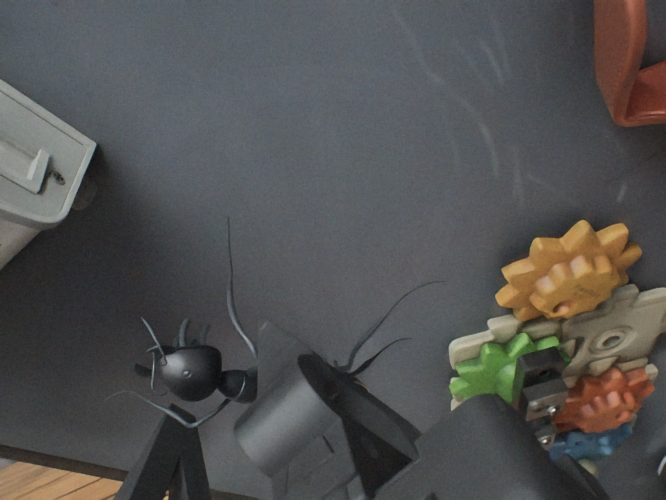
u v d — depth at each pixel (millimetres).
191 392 167
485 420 86
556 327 362
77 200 223
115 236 264
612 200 304
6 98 204
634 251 309
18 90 210
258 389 139
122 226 261
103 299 291
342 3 207
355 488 95
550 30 229
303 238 285
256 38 211
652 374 429
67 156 213
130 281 286
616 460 565
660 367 444
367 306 331
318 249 292
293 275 303
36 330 299
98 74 210
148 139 232
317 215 276
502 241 312
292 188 262
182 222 265
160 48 208
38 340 305
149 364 335
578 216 308
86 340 311
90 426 369
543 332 362
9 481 1957
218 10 202
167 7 198
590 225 297
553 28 228
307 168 256
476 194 284
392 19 215
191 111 227
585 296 312
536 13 223
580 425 422
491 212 295
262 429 111
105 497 1664
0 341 300
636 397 423
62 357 317
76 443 381
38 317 293
